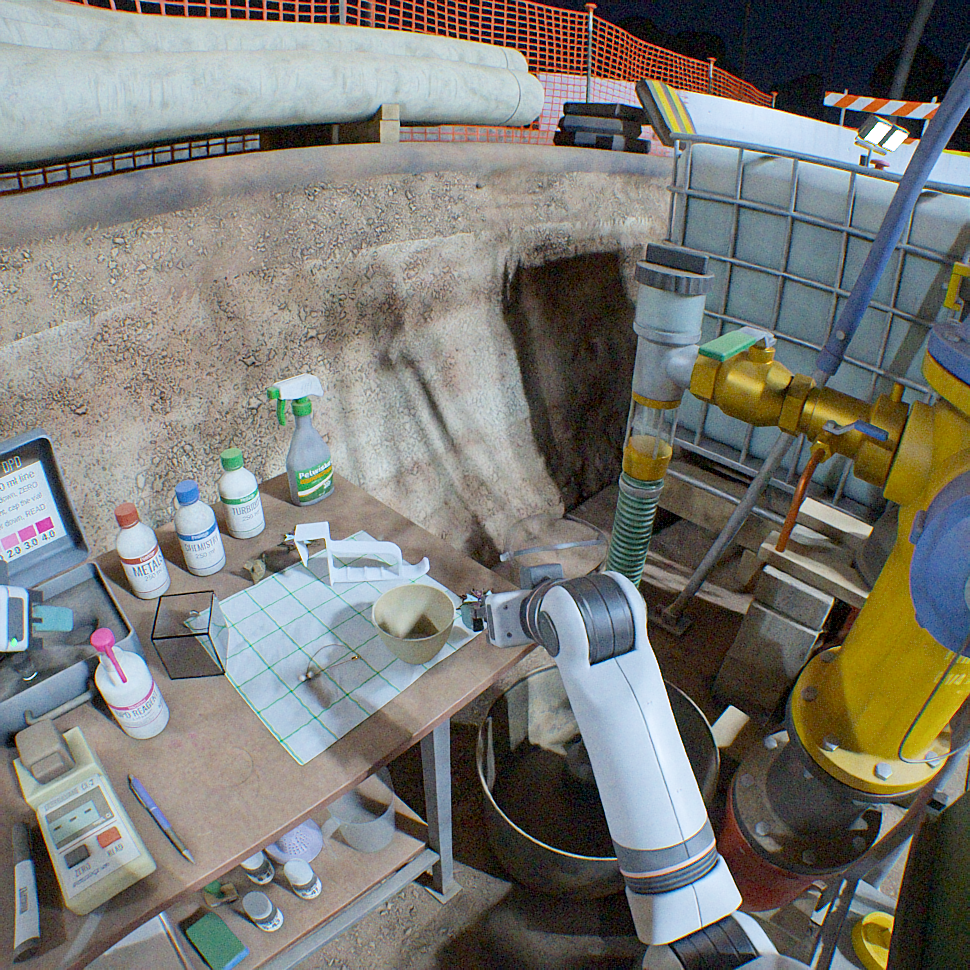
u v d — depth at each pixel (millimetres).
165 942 741
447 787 854
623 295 2745
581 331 2499
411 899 1095
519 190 2139
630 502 888
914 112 6107
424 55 2349
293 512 1004
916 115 6110
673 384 773
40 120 1120
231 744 611
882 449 566
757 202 1489
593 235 2474
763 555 1345
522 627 530
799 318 1546
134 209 1184
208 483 1500
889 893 1008
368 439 1816
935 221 1146
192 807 533
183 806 532
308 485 998
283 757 604
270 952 758
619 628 422
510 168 2020
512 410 2252
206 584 839
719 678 1536
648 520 901
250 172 1361
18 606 348
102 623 702
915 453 534
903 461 545
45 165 1659
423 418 1975
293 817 541
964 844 605
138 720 580
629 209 2635
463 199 1921
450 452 2059
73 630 719
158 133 1410
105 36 1439
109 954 713
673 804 374
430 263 1915
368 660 734
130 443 1365
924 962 557
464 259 2014
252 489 906
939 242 1159
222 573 862
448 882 1079
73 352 1202
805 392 641
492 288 2164
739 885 872
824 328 1501
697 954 322
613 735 398
